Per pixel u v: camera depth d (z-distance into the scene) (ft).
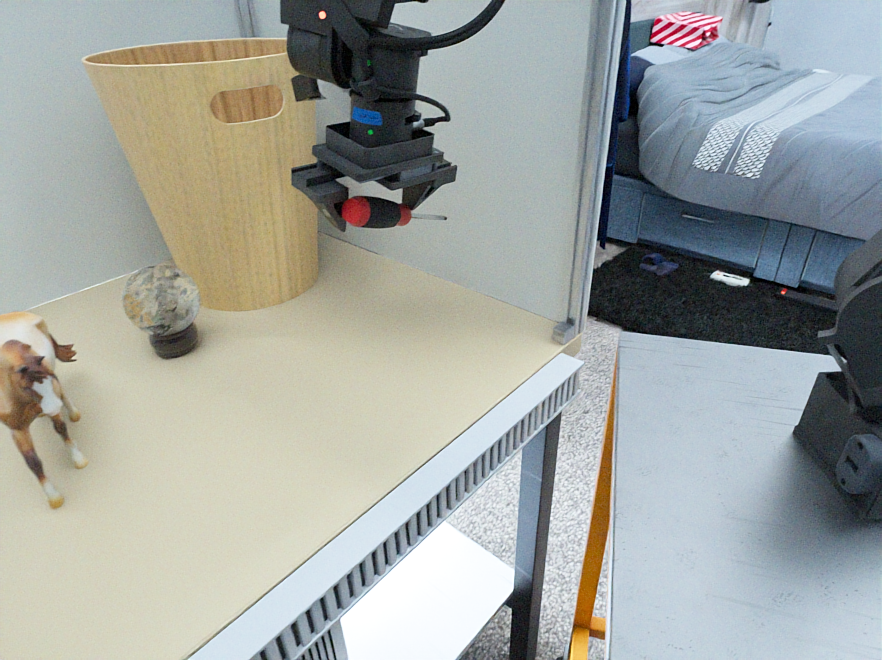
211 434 1.799
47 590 1.354
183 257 2.340
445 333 2.259
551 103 1.929
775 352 2.012
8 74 2.210
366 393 1.951
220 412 1.889
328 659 2.419
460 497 1.711
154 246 2.854
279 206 2.261
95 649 1.231
